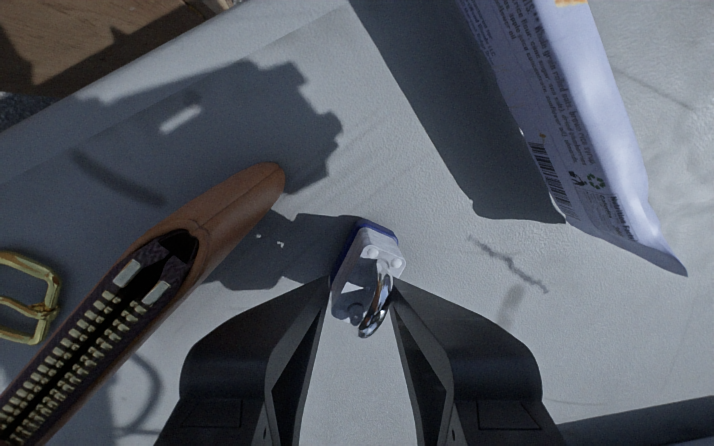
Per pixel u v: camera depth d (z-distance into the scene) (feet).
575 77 0.323
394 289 0.402
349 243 0.516
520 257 0.588
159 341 0.608
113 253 0.543
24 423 0.207
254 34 0.445
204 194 0.263
